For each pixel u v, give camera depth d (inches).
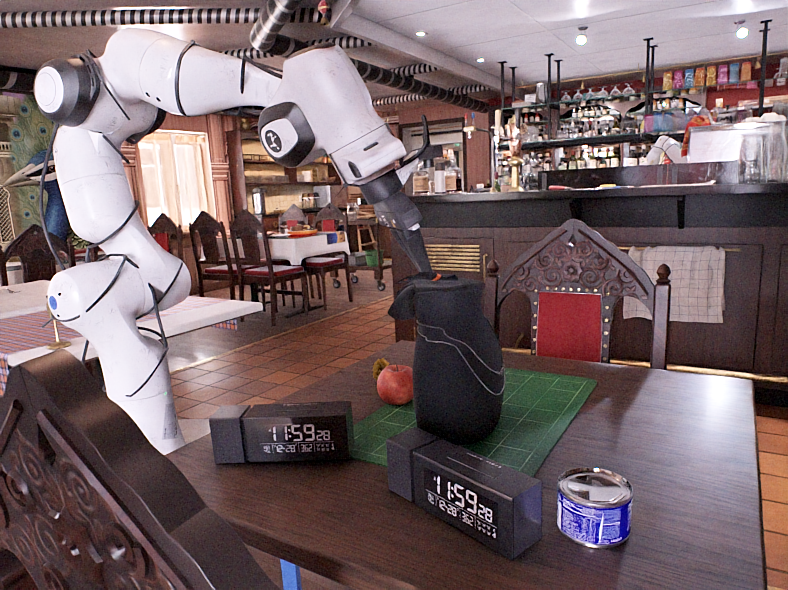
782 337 100.67
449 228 131.94
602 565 20.76
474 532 22.56
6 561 18.35
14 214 193.44
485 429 31.12
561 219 117.92
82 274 34.92
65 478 12.55
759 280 100.86
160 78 31.76
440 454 24.49
